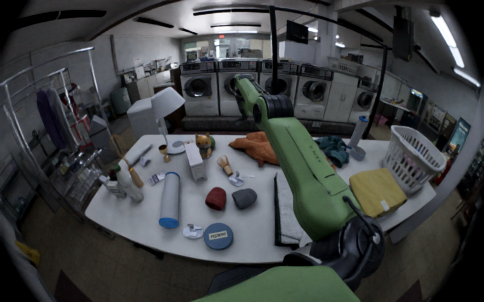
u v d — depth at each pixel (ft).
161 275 2.549
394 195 1.108
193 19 13.027
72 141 2.556
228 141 2.974
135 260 2.722
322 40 6.949
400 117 10.990
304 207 0.604
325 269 0.262
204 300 0.265
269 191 1.936
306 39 8.211
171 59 24.354
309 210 0.575
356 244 0.340
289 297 0.216
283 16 11.831
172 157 2.556
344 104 7.651
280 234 1.322
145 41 15.643
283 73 7.035
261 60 7.299
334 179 0.599
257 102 1.120
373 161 2.277
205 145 2.363
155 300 1.852
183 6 8.321
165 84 7.763
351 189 1.613
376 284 1.438
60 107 1.886
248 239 1.380
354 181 1.542
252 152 2.485
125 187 1.481
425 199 1.057
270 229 1.469
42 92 1.180
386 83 9.182
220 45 28.285
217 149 2.754
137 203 1.678
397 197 1.057
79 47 5.699
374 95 6.879
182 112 9.177
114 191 1.596
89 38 5.994
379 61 14.313
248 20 15.110
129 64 13.804
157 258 2.956
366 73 10.121
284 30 16.452
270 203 1.772
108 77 10.833
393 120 9.309
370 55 16.095
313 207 0.567
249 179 2.133
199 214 1.643
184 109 9.483
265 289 0.273
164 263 2.880
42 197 2.842
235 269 2.401
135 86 13.368
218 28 20.277
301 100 7.900
